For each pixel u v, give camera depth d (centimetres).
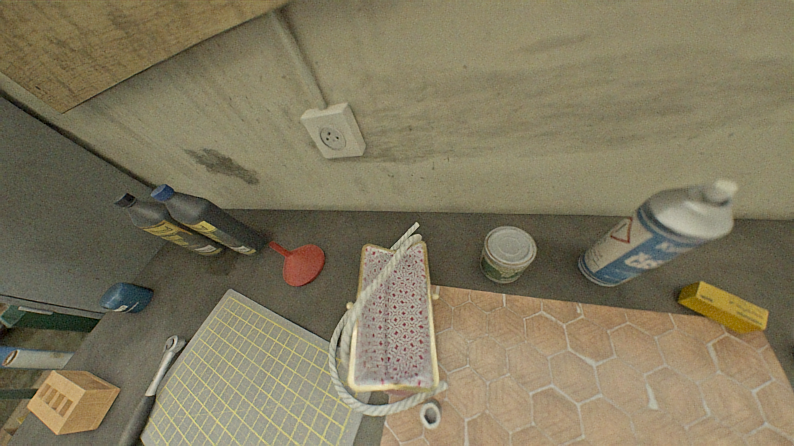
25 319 121.0
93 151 60.9
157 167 61.2
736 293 26.4
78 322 143.0
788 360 21.6
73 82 34.8
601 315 29.3
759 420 19.8
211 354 41.2
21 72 34.8
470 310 34.2
